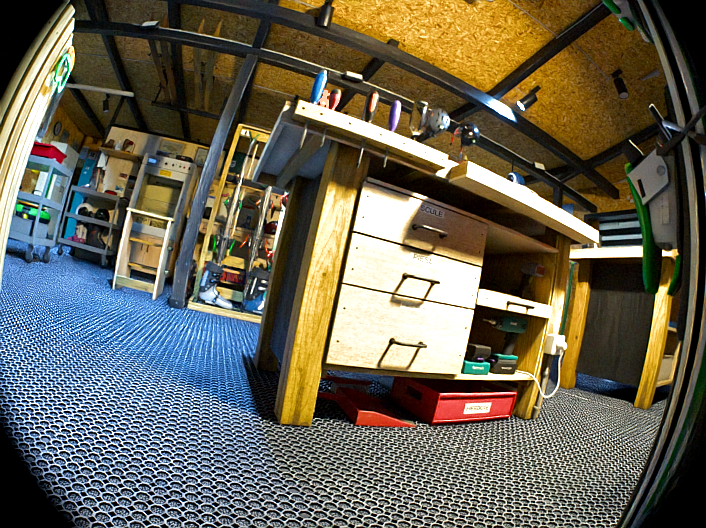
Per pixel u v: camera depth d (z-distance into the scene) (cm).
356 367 95.8
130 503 34.2
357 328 94.0
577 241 135.2
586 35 213.1
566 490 60.8
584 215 459.6
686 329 16.1
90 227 389.6
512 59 265.3
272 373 137.3
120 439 50.2
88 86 343.9
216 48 245.5
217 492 47.2
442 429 105.0
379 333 96.5
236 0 208.3
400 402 126.3
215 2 202.0
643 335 158.1
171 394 83.3
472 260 109.3
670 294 19.5
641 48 199.4
